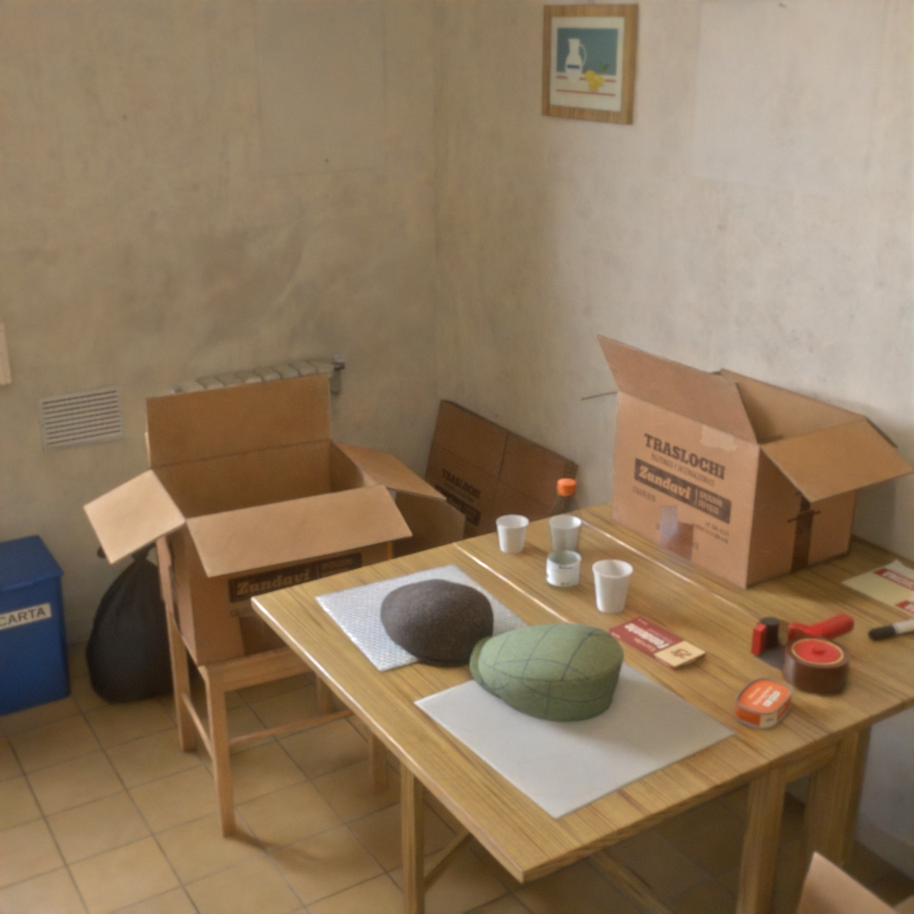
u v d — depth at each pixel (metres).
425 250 3.795
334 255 3.627
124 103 3.155
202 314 3.456
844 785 1.935
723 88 2.613
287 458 2.860
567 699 1.799
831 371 2.505
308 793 2.863
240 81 3.306
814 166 2.439
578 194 3.127
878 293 2.363
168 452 2.719
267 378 3.487
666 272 2.890
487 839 1.576
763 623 2.017
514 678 1.824
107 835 2.716
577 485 3.387
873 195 2.328
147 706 3.225
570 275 3.225
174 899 2.519
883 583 2.268
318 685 3.159
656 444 2.379
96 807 2.813
